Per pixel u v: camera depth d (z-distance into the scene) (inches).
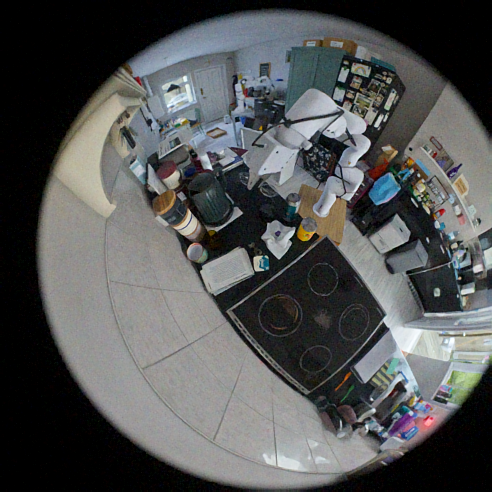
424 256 40.99
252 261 24.25
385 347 18.75
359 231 69.54
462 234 22.81
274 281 22.81
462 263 26.08
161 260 12.89
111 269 4.63
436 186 28.68
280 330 20.22
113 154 5.94
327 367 17.99
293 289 22.56
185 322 10.40
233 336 17.91
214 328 14.85
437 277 39.43
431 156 22.06
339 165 21.71
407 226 48.86
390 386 14.85
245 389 9.03
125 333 3.44
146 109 18.85
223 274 22.05
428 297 48.29
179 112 73.70
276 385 14.32
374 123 31.75
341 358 18.59
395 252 59.11
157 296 8.81
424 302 53.97
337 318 21.21
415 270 54.02
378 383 15.90
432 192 29.73
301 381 16.95
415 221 43.12
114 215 6.37
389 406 12.47
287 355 18.76
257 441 2.85
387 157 40.67
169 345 6.38
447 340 40.45
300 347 19.34
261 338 19.57
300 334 20.13
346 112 9.13
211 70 44.49
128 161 10.18
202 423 2.50
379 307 21.97
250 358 16.37
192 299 14.97
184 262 19.80
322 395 15.99
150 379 2.78
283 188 75.05
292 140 8.50
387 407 12.65
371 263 63.85
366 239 68.28
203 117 100.41
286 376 17.08
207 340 11.48
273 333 19.99
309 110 6.19
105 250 4.52
